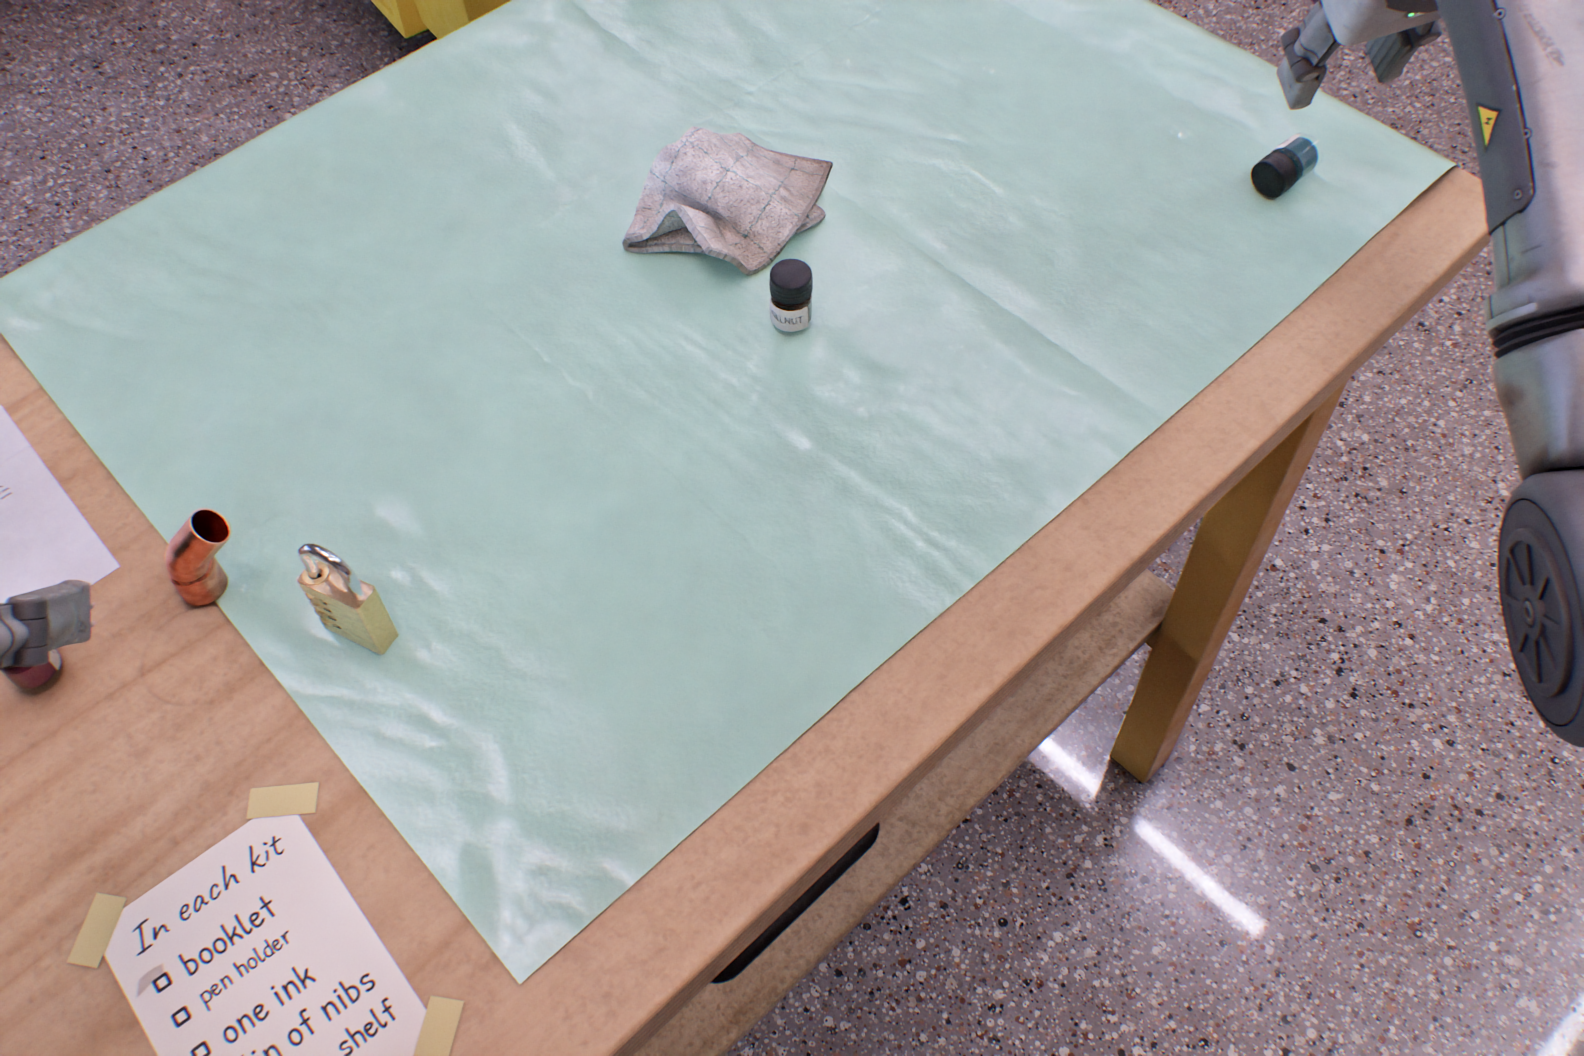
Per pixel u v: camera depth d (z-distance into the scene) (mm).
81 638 569
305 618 733
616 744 683
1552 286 485
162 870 654
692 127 883
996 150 937
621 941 626
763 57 1006
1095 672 1324
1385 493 1800
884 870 1215
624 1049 608
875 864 1218
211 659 722
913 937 1478
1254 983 1437
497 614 731
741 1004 1151
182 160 2279
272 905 642
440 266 888
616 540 756
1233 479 786
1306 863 1511
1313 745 1593
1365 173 906
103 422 820
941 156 935
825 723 687
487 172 941
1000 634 714
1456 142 2200
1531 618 480
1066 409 800
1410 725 1604
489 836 657
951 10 1031
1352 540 1758
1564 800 1541
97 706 707
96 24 2519
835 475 778
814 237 893
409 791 673
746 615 724
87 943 633
